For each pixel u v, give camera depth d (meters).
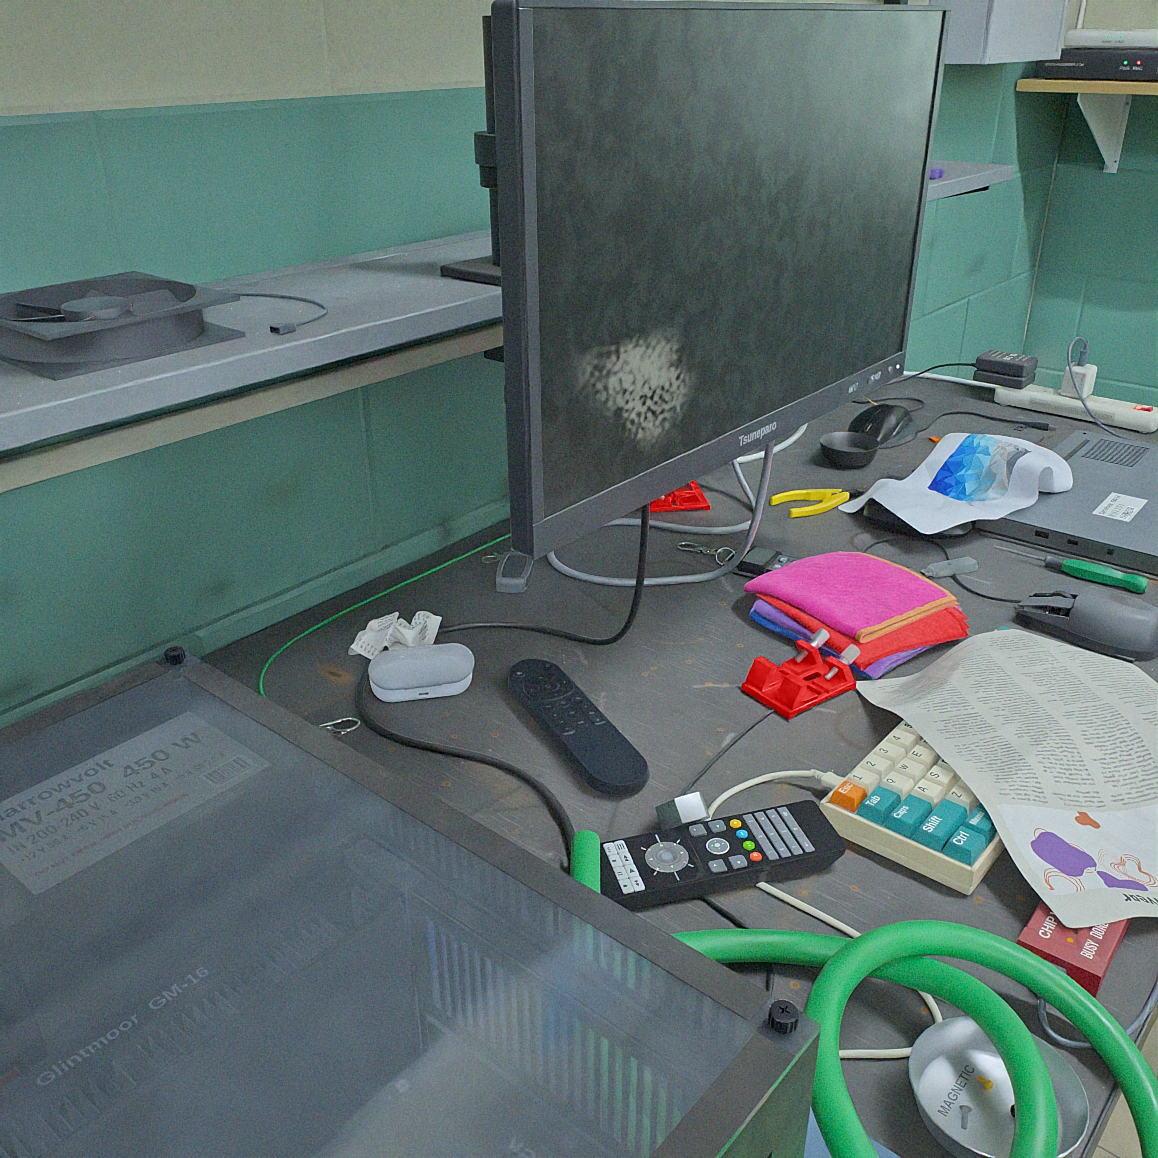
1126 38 1.764
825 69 0.742
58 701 0.833
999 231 2.015
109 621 0.846
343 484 0.987
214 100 0.791
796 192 0.759
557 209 0.581
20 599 0.786
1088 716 0.774
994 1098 0.526
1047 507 1.122
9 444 0.545
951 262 1.887
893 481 1.176
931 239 1.803
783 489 1.235
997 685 0.811
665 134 0.631
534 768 0.775
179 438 0.828
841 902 0.656
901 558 1.075
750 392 0.790
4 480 0.736
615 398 0.668
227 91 0.795
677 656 0.911
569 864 0.687
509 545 1.107
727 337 0.745
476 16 0.948
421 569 1.060
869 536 1.121
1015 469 1.128
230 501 0.899
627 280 0.644
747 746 0.797
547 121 0.556
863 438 1.320
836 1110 0.464
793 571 0.982
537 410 0.613
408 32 0.899
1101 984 0.597
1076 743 0.751
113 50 0.726
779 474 1.276
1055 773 0.725
